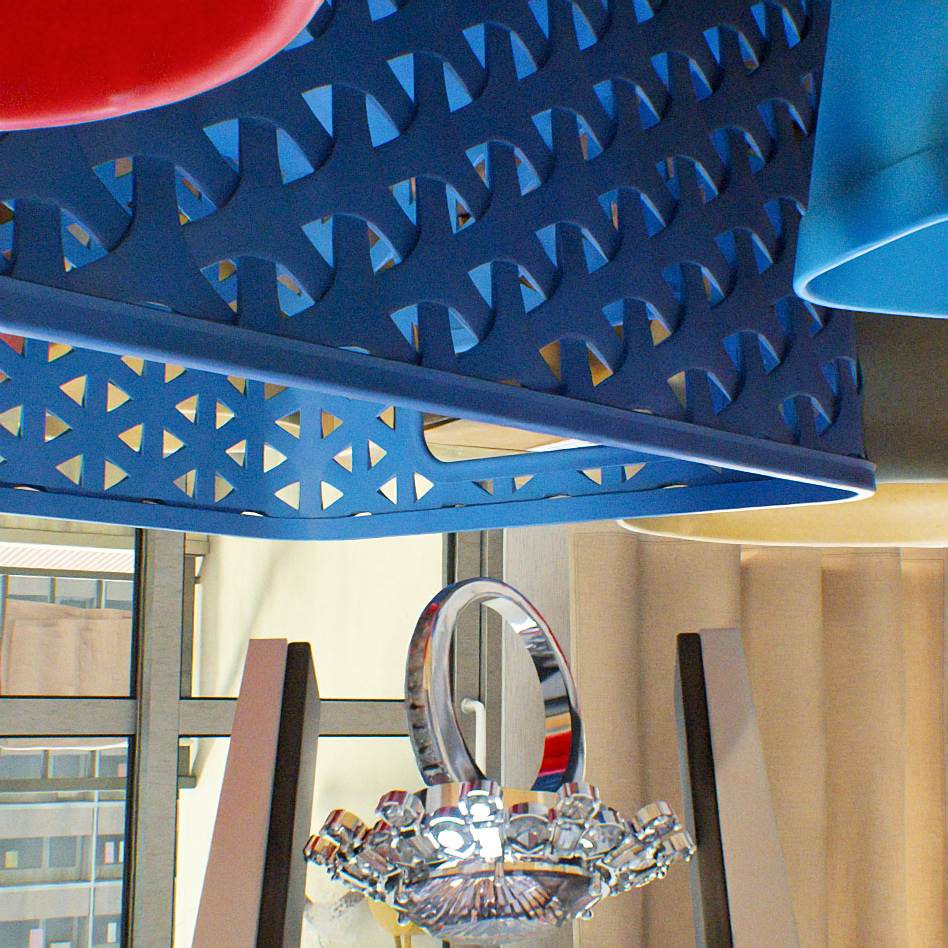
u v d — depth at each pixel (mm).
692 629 2944
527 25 319
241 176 265
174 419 499
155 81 196
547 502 469
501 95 311
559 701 155
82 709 2583
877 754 3113
